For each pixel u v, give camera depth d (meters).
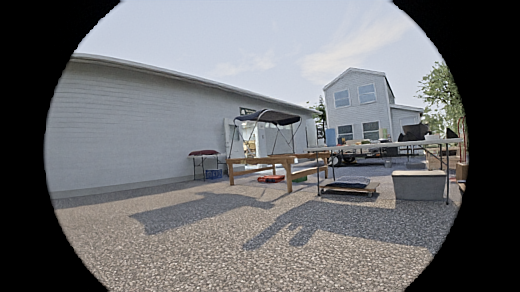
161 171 4.561
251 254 1.160
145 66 3.886
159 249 1.250
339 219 1.636
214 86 5.428
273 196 2.696
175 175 4.821
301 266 0.986
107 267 0.960
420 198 1.865
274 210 2.050
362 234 1.290
